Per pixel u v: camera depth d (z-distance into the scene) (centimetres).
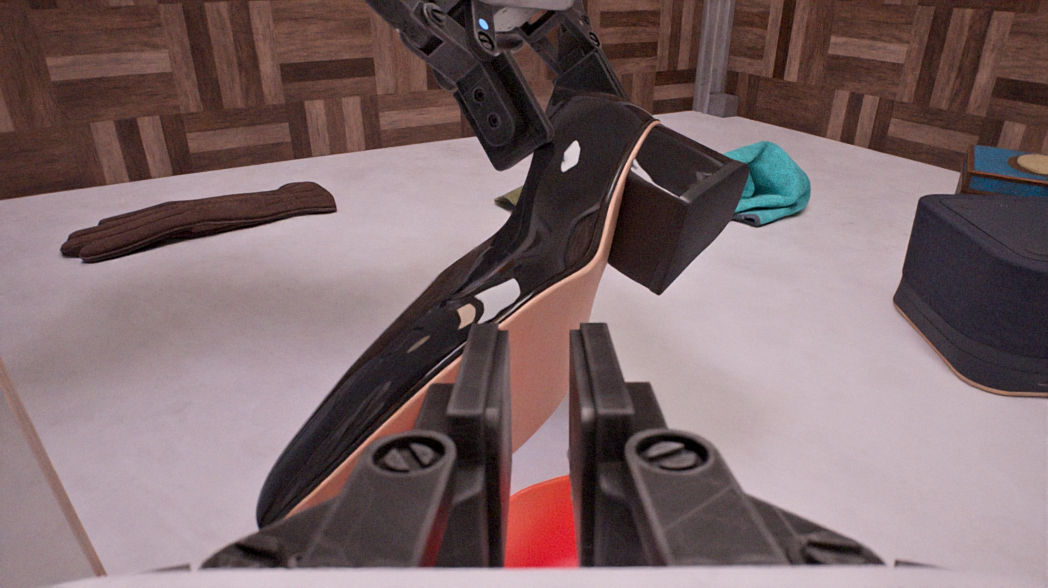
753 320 48.0
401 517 6.9
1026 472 33.1
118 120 75.7
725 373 41.6
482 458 8.8
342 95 88.0
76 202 71.9
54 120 72.4
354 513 6.9
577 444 10.0
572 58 33.7
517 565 18.7
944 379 41.0
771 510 7.8
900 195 75.7
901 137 91.1
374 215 68.0
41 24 68.3
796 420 37.2
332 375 41.1
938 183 80.4
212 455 34.1
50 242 61.1
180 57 76.4
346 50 85.9
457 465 8.9
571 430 11.9
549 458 34.2
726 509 6.9
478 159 88.5
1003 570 27.5
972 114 82.1
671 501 7.1
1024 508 30.8
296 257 58.0
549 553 19.5
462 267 19.6
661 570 5.1
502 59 25.7
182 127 79.5
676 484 7.4
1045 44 73.1
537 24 33.3
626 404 8.8
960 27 80.9
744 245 61.2
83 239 58.3
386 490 7.4
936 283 43.0
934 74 85.1
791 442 35.4
